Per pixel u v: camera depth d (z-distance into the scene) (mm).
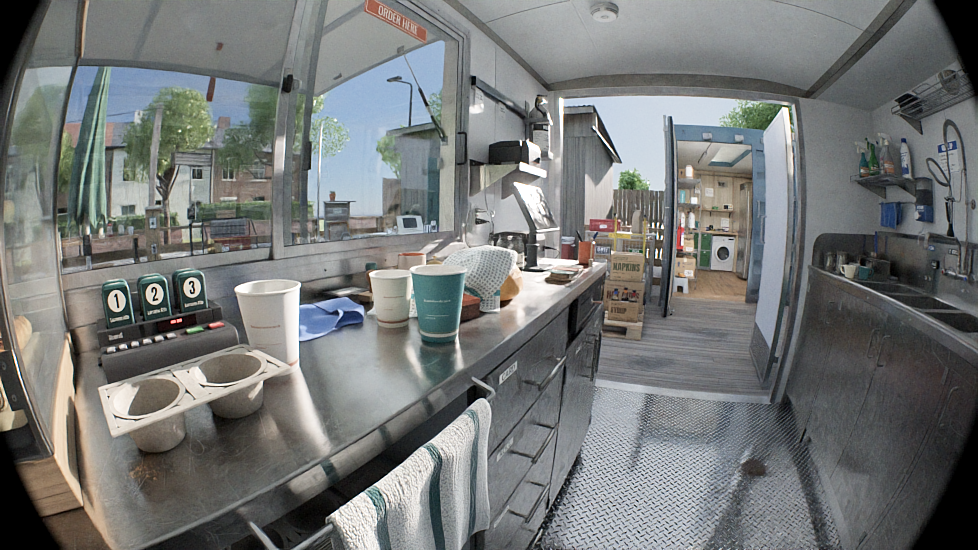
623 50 1614
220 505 155
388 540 247
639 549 862
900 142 830
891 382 537
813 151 1401
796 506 777
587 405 1409
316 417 303
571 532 1002
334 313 634
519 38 1536
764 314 2139
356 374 410
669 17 1189
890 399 515
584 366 1212
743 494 985
